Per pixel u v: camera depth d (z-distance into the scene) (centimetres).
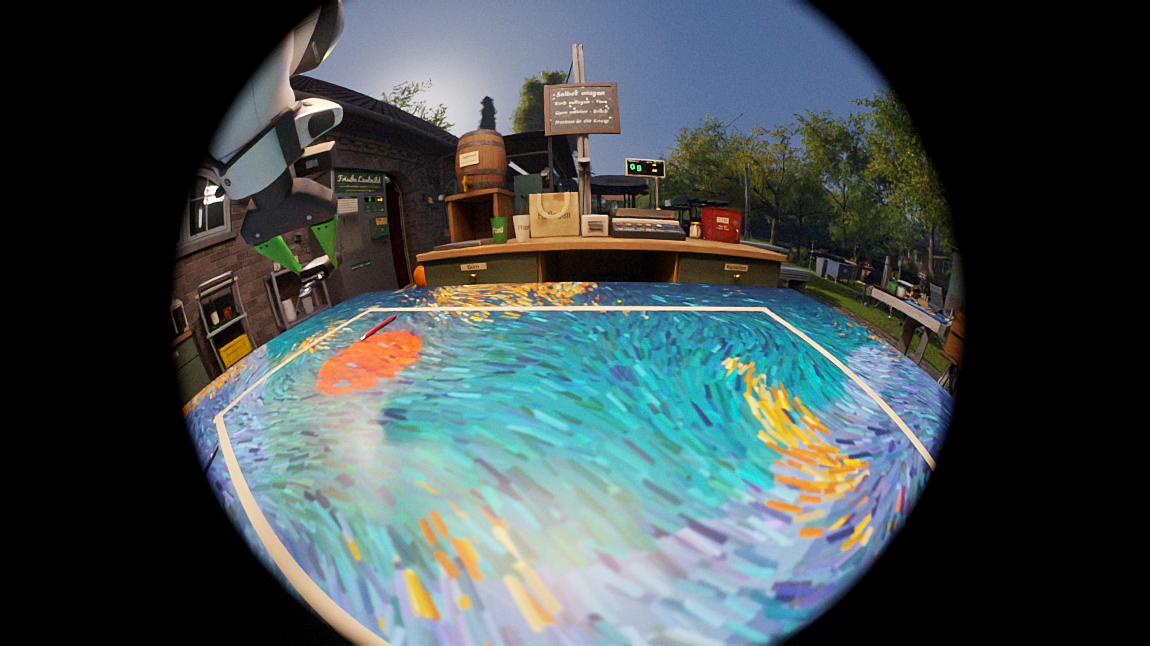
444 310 55.3
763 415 19.0
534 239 109.8
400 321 49.3
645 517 12.2
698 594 5.5
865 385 15.9
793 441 14.5
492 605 5.9
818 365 24.1
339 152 152.0
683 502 12.8
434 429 20.5
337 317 54.3
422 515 11.4
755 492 11.5
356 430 18.0
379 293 79.3
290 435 13.1
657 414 22.5
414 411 22.7
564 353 35.3
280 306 100.8
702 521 10.8
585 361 33.1
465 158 97.4
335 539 6.0
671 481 14.8
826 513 6.0
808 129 1249.4
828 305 240.0
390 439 18.1
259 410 13.3
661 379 28.0
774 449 14.6
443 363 32.8
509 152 276.1
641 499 13.8
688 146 3227.7
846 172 982.4
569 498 14.4
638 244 85.5
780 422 17.3
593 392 26.7
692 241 99.1
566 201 108.7
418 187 329.3
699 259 87.0
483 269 97.4
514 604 6.2
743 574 5.6
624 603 6.2
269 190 6.8
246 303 73.6
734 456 15.5
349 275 166.8
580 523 12.3
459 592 6.3
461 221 120.8
